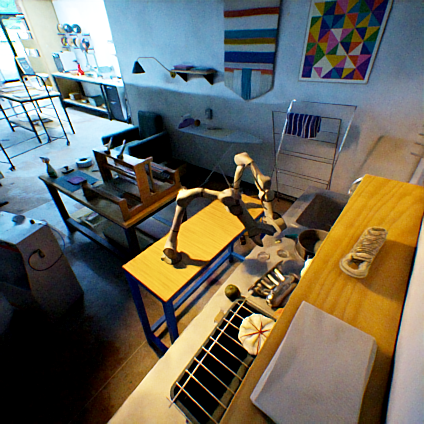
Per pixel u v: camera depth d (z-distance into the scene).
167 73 3.686
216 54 3.093
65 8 6.765
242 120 3.293
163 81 3.803
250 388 0.473
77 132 6.080
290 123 2.377
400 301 0.603
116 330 2.100
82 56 7.293
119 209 2.165
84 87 7.976
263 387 0.449
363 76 2.346
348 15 2.224
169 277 1.427
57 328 2.148
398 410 0.384
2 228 1.892
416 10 1.996
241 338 0.946
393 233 0.783
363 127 2.531
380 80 2.296
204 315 1.184
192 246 1.617
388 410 0.428
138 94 4.273
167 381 0.983
